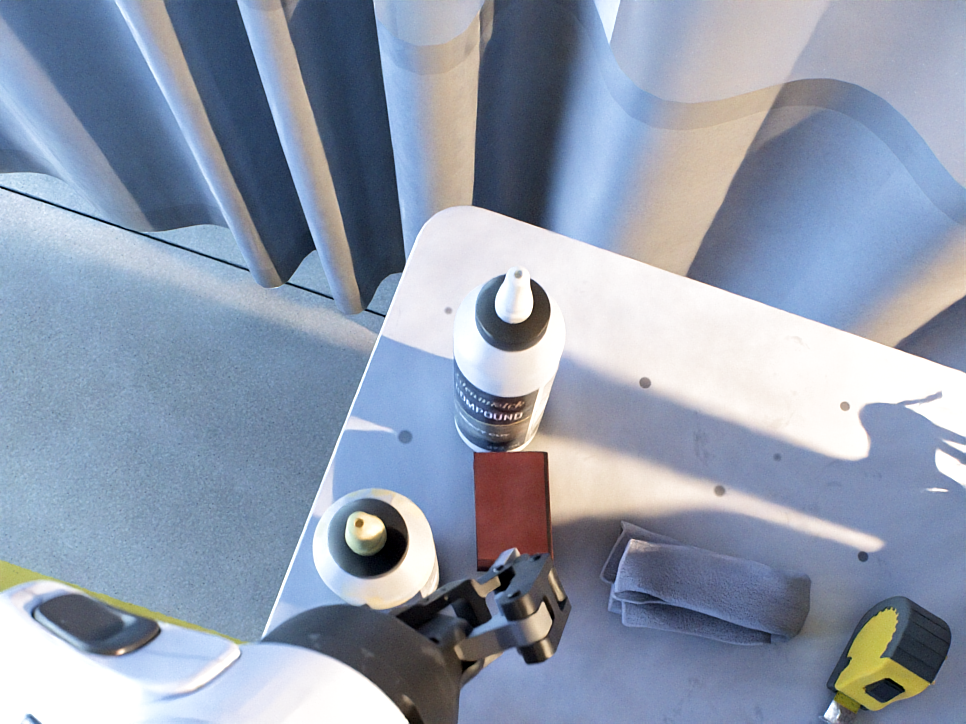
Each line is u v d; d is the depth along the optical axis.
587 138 0.817
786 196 0.874
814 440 0.634
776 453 0.629
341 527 0.405
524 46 0.801
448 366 0.620
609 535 0.607
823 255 0.906
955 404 0.649
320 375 1.374
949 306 0.923
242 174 1.046
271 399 1.360
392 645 0.256
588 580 0.600
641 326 0.638
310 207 1.019
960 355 1.051
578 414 0.622
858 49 1.572
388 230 1.215
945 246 0.772
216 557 1.308
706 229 0.934
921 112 1.559
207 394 1.352
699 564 0.567
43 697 0.203
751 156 0.808
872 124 0.738
